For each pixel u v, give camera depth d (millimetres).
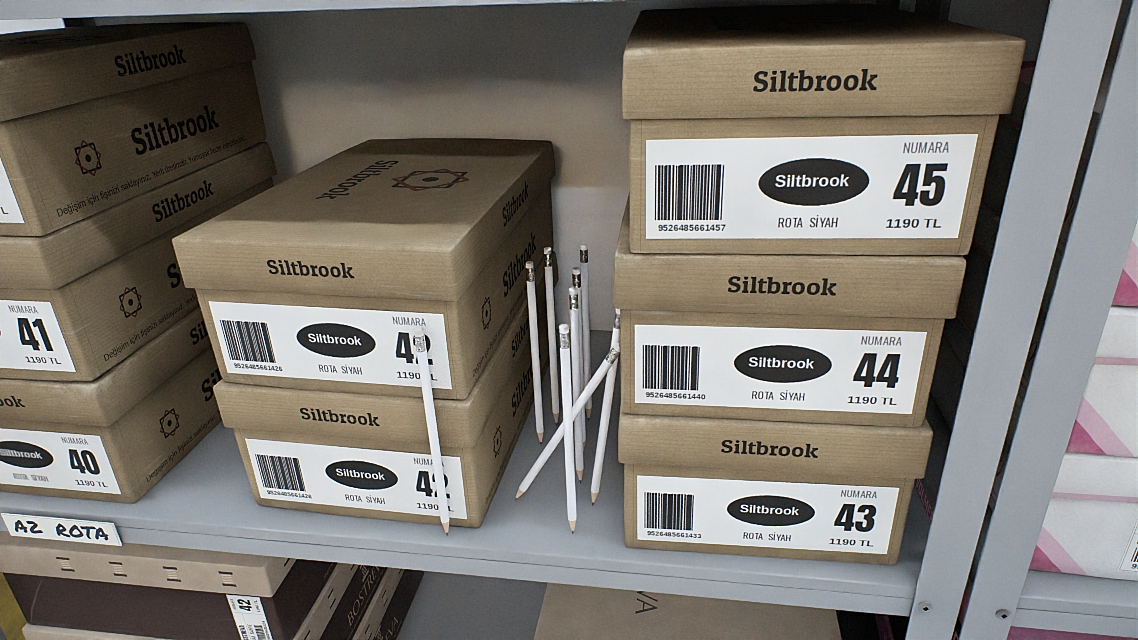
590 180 857
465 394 557
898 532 546
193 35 699
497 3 411
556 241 897
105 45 595
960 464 488
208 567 700
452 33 810
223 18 842
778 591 564
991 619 540
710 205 454
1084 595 529
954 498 500
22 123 529
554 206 878
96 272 603
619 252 482
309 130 885
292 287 536
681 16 624
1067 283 426
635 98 428
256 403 591
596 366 851
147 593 737
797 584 558
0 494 679
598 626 761
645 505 565
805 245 459
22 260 553
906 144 425
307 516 636
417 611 1087
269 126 891
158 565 709
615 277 485
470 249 536
